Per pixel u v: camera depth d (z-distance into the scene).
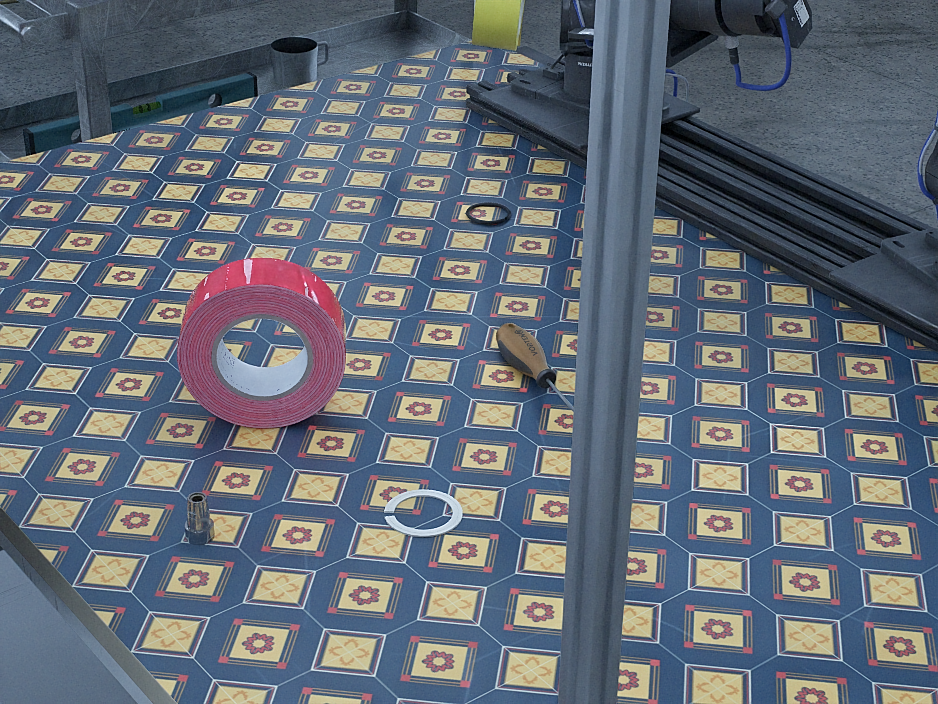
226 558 1.347
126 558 1.346
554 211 1.882
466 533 1.379
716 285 1.742
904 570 1.346
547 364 1.605
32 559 1.376
